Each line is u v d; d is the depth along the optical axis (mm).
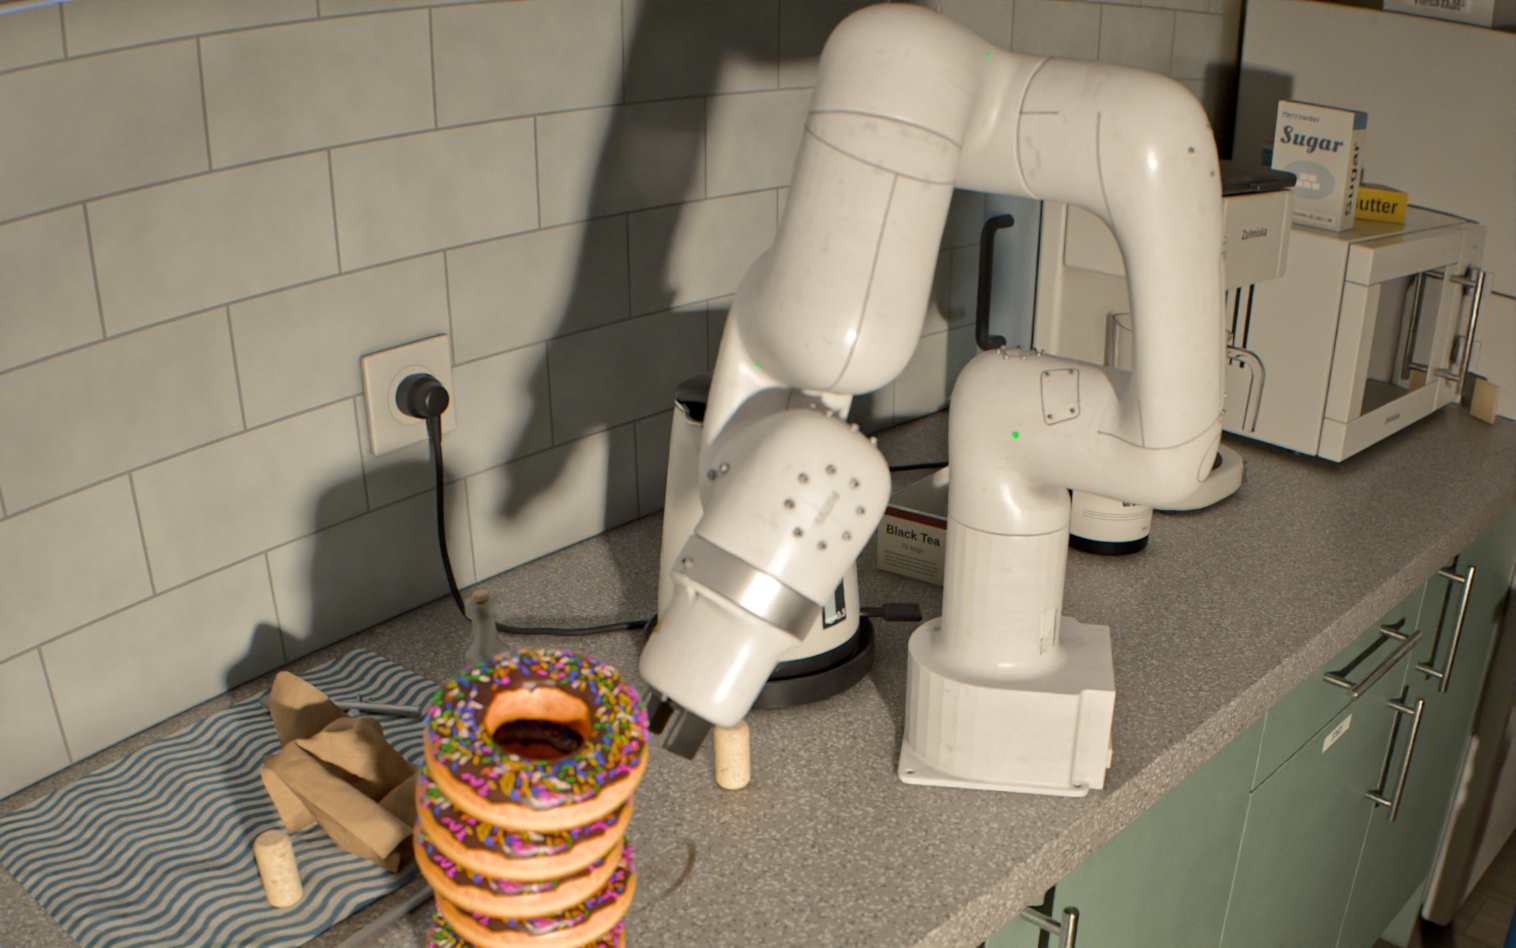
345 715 958
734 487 679
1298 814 1488
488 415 1151
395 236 998
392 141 954
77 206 786
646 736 649
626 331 1230
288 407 994
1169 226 664
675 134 1164
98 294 829
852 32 600
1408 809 1932
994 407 832
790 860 889
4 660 889
